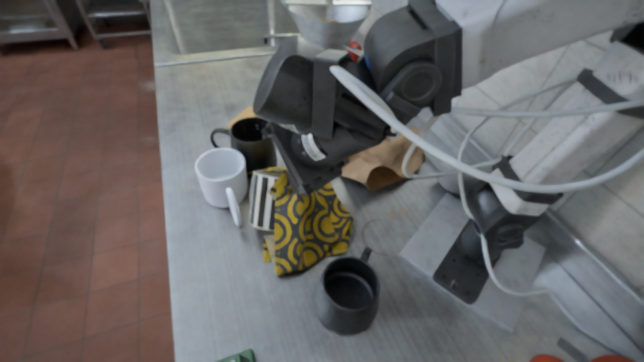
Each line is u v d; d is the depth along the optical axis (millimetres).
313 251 515
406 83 233
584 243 503
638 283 452
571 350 341
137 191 1733
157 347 1221
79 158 1873
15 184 1711
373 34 260
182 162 650
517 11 214
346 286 482
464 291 472
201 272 491
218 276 488
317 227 529
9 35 2465
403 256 517
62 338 1221
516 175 384
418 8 242
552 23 225
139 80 2486
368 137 283
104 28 3069
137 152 1939
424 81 233
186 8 1343
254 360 404
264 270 500
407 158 329
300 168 360
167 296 1356
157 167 1865
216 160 587
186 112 766
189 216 560
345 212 576
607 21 228
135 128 2091
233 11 1416
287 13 1292
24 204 1627
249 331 437
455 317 469
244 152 584
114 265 1435
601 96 300
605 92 297
